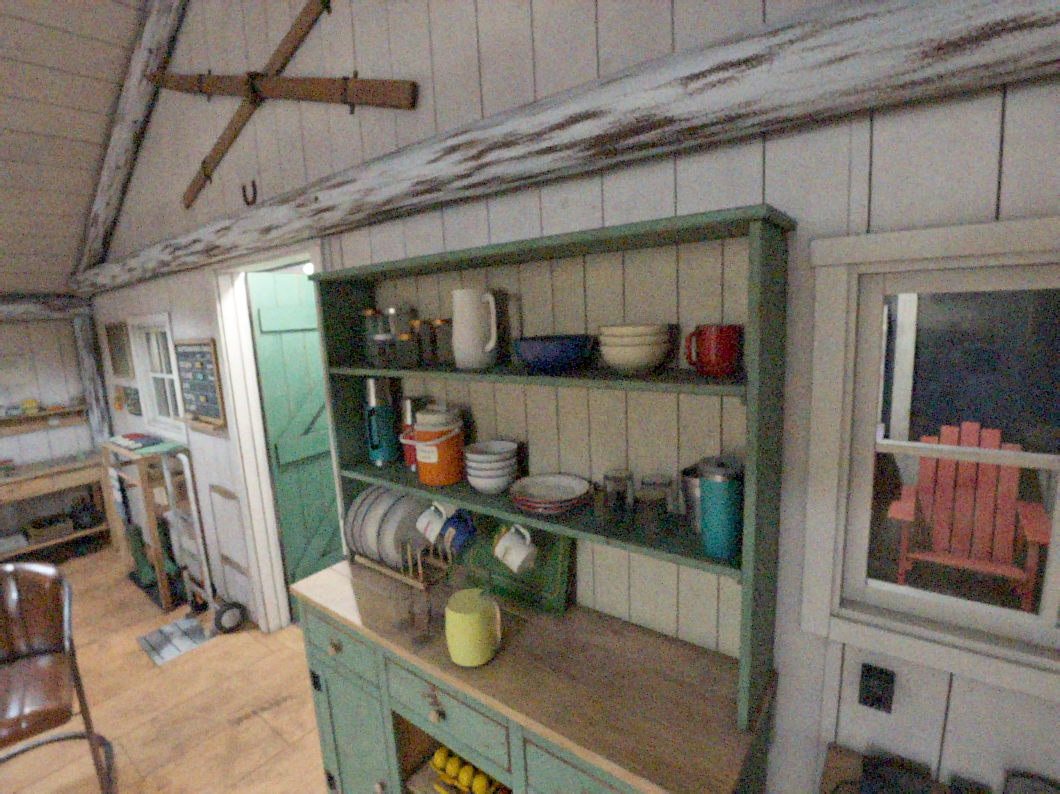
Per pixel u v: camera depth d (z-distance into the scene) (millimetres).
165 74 2384
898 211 867
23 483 3494
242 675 2474
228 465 2780
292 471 2840
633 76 974
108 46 2411
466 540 1397
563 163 1131
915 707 965
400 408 1765
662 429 1189
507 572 1506
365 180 1489
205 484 3043
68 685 1743
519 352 1177
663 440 1192
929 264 852
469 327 1315
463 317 1317
